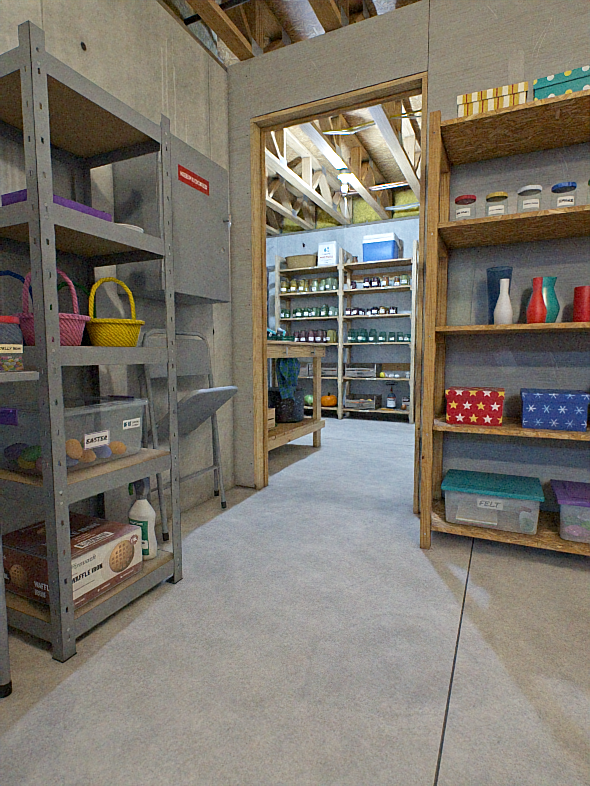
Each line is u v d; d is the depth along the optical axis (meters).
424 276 2.026
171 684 1.035
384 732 0.902
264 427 2.532
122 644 1.178
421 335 2.049
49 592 1.108
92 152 1.500
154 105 1.899
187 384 2.165
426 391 1.692
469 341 1.966
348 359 5.375
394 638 1.199
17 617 1.179
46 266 1.031
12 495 1.144
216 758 0.845
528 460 1.904
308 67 2.180
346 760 0.840
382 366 5.248
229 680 1.047
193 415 1.966
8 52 1.012
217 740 0.884
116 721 0.931
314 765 0.830
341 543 1.801
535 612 1.317
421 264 2.023
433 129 1.605
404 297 5.094
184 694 1.004
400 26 1.981
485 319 1.931
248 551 1.731
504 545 1.776
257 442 2.484
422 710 0.957
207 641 1.190
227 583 1.490
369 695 1.000
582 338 1.783
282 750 0.862
